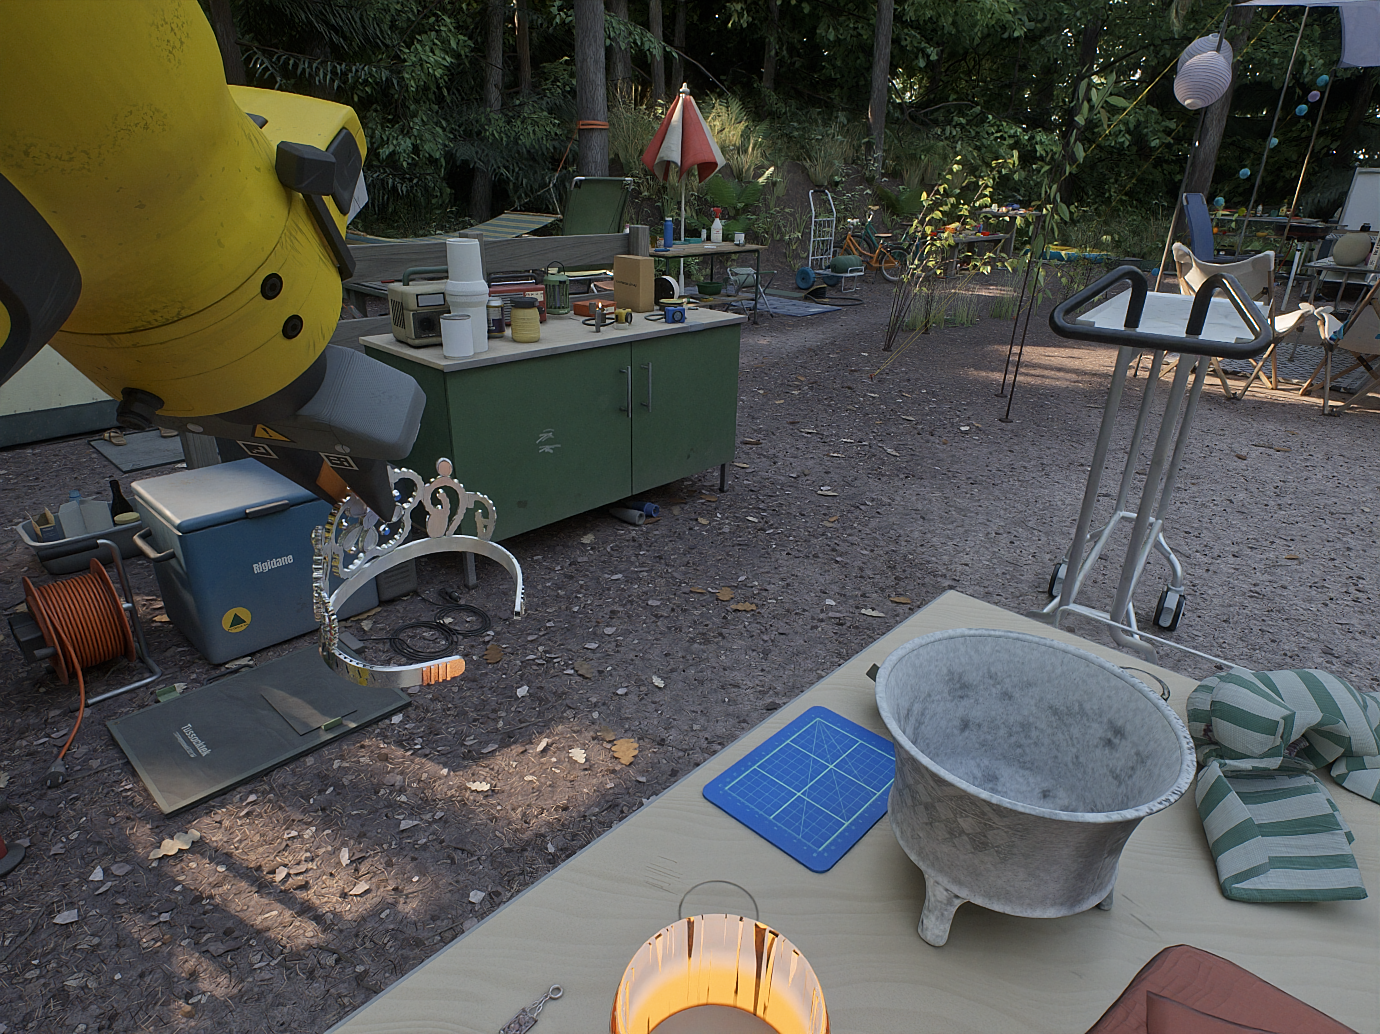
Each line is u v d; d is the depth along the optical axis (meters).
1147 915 0.609
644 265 2.954
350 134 0.297
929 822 0.559
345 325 2.529
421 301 2.286
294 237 0.248
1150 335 1.513
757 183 9.779
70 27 0.165
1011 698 0.663
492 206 10.952
